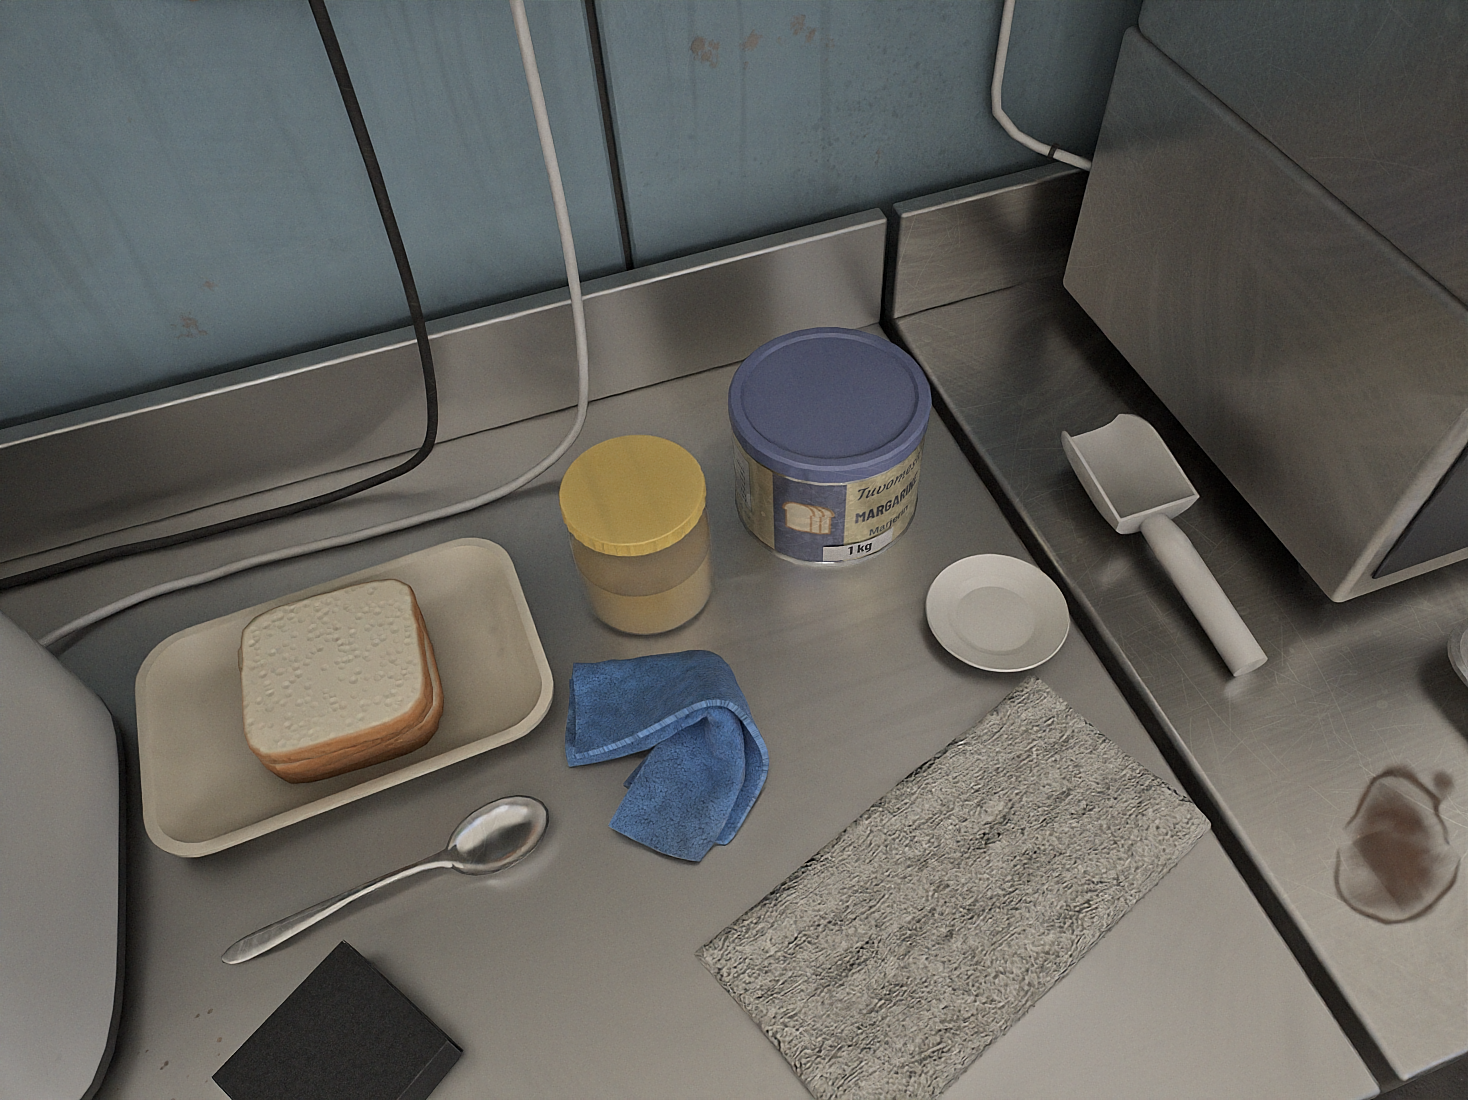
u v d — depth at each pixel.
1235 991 0.545
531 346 0.763
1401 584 0.691
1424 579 0.693
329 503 0.772
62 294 0.659
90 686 0.685
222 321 0.709
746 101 0.717
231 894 0.598
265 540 0.753
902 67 0.737
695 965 0.564
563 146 0.697
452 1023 0.551
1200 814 0.591
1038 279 0.890
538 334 0.757
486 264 0.744
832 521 0.681
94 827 0.581
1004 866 0.580
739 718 0.637
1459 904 0.567
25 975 0.485
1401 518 0.591
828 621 0.692
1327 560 0.651
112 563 0.746
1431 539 0.621
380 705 0.600
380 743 0.615
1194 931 0.564
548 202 0.724
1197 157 0.656
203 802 0.627
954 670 0.666
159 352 0.710
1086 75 0.795
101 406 0.699
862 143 0.773
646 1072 0.533
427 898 0.592
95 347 0.692
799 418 0.668
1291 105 0.574
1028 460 0.769
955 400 0.809
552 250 0.753
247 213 0.659
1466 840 0.588
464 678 0.673
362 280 0.721
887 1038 0.529
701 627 0.693
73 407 0.720
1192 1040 0.532
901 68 0.738
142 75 0.582
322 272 0.706
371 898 0.593
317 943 0.579
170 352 0.713
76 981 0.522
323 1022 0.524
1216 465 0.729
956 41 0.736
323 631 0.632
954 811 0.599
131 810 0.632
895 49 0.725
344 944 0.547
